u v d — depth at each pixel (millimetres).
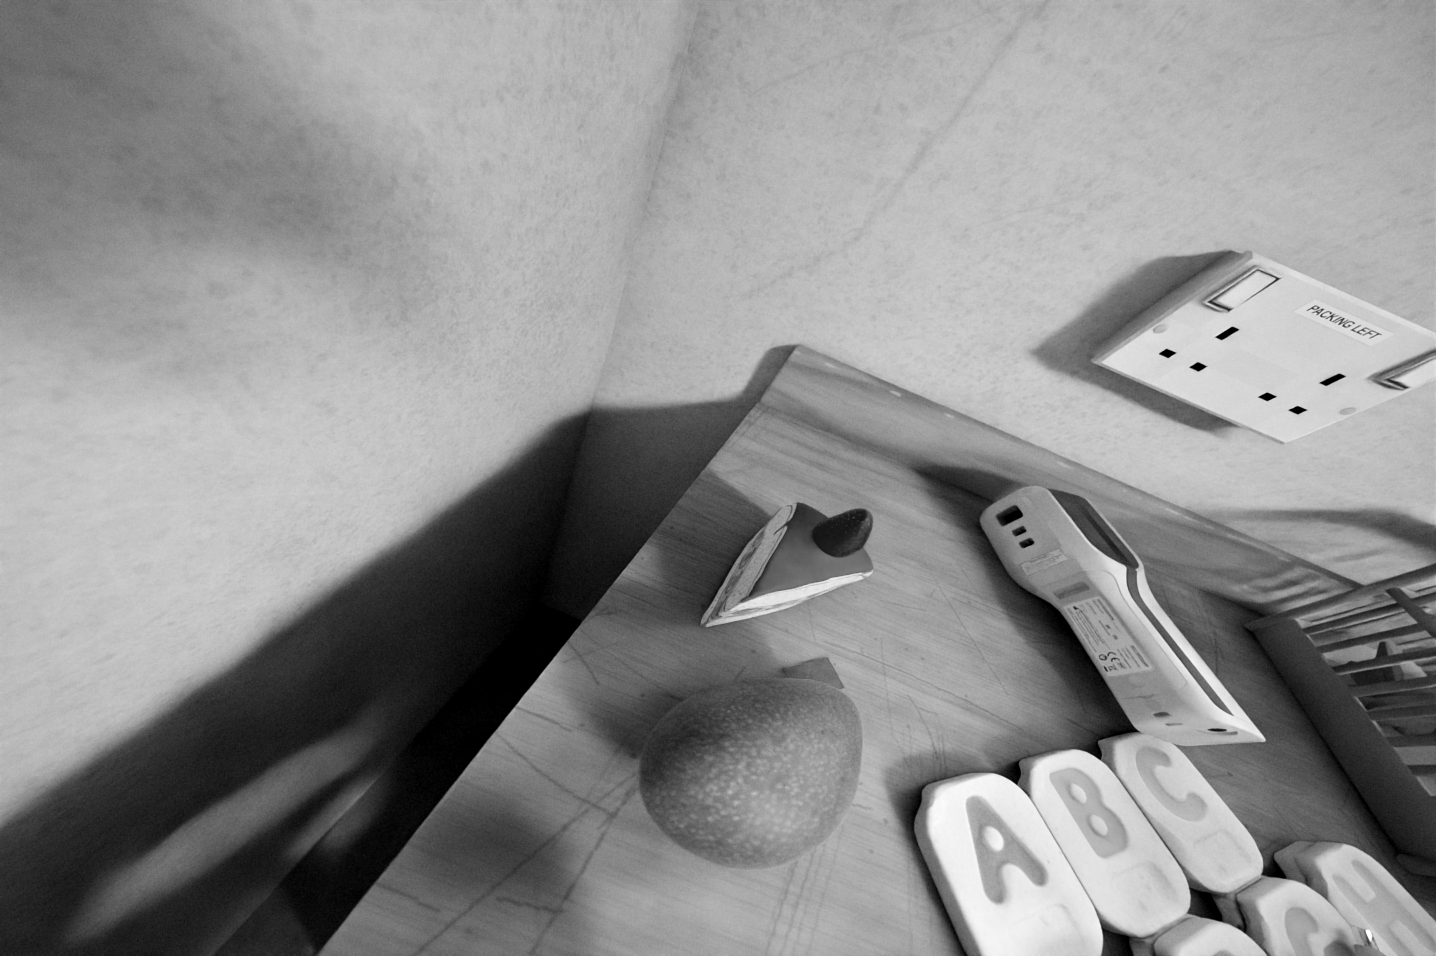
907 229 299
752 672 229
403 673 547
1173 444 354
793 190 302
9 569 143
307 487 228
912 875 188
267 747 368
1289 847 253
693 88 277
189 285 137
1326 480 340
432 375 254
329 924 661
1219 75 215
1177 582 429
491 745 174
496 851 154
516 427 387
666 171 315
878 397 381
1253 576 404
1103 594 296
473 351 272
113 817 260
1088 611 302
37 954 281
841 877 180
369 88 144
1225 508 381
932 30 231
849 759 155
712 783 134
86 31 95
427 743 843
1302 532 377
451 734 864
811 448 395
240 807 396
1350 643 345
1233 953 188
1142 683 265
